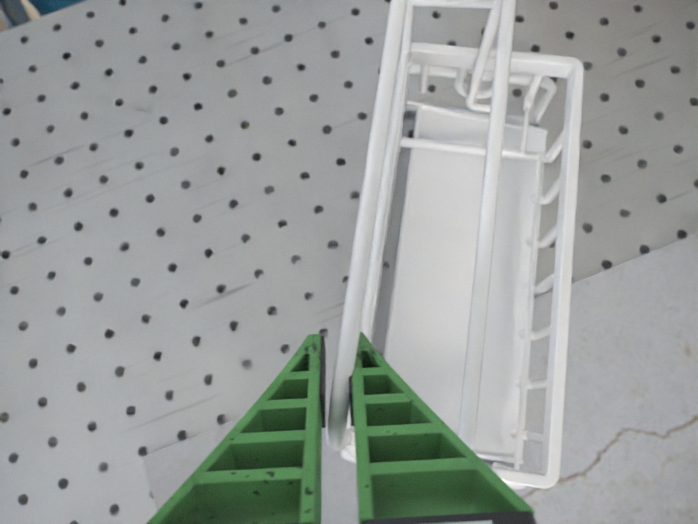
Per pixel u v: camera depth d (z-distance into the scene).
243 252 0.359
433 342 0.320
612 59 0.374
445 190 0.340
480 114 0.362
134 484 0.331
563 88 0.371
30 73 0.398
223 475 0.127
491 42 0.271
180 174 0.374
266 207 0.365
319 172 0.368
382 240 0.272
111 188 0.374
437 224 0.335
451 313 0.325
